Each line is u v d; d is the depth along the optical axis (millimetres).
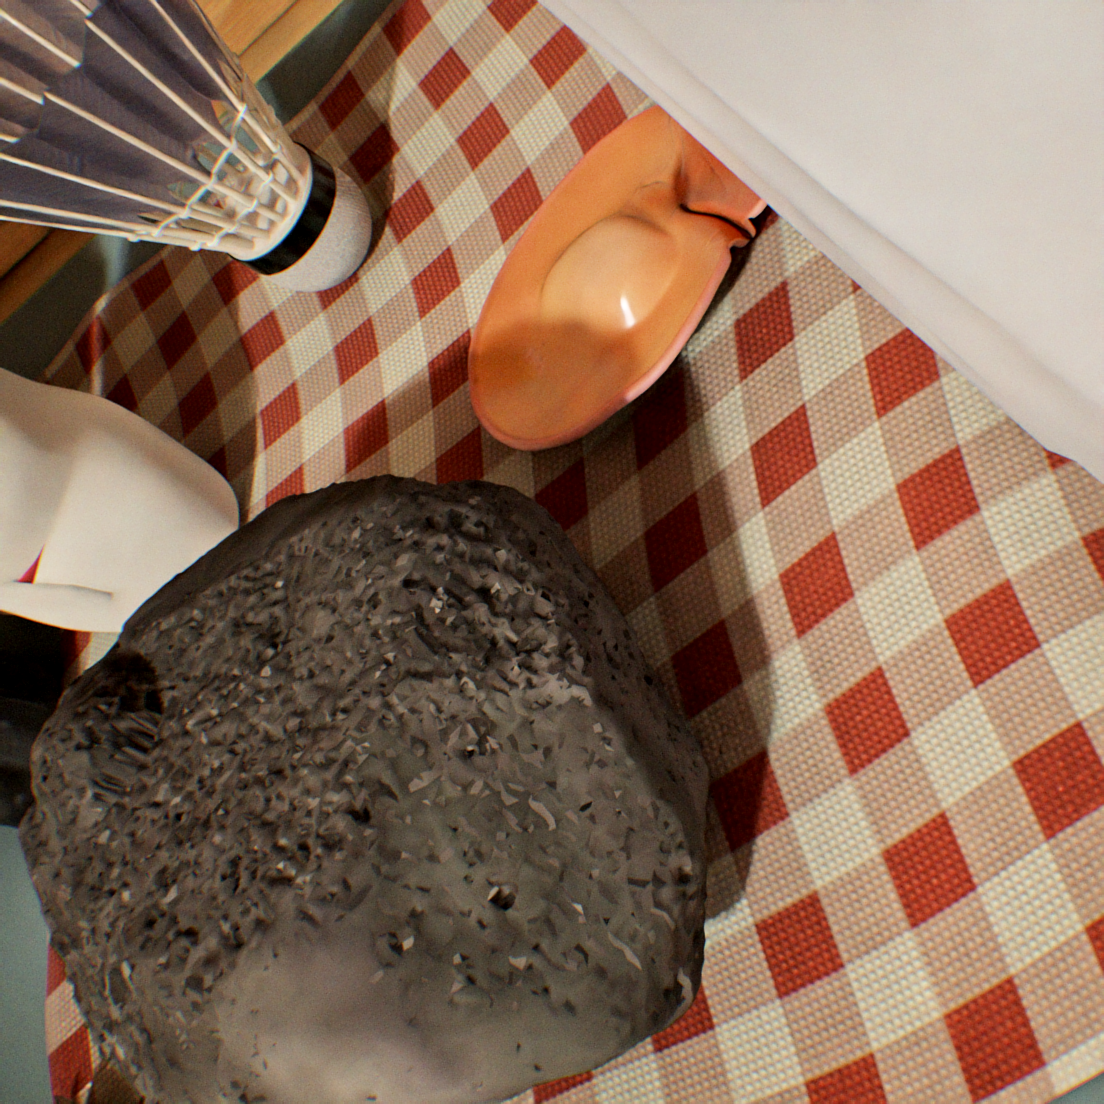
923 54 103
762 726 239
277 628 218
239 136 389
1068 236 121
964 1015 205
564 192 302
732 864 233
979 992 205
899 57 104
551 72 324
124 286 391
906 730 225
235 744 210
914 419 242
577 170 301
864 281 168
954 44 100
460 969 191
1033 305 135
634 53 122
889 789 223
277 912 188
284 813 198
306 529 225
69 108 264
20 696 334
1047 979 200
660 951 201
